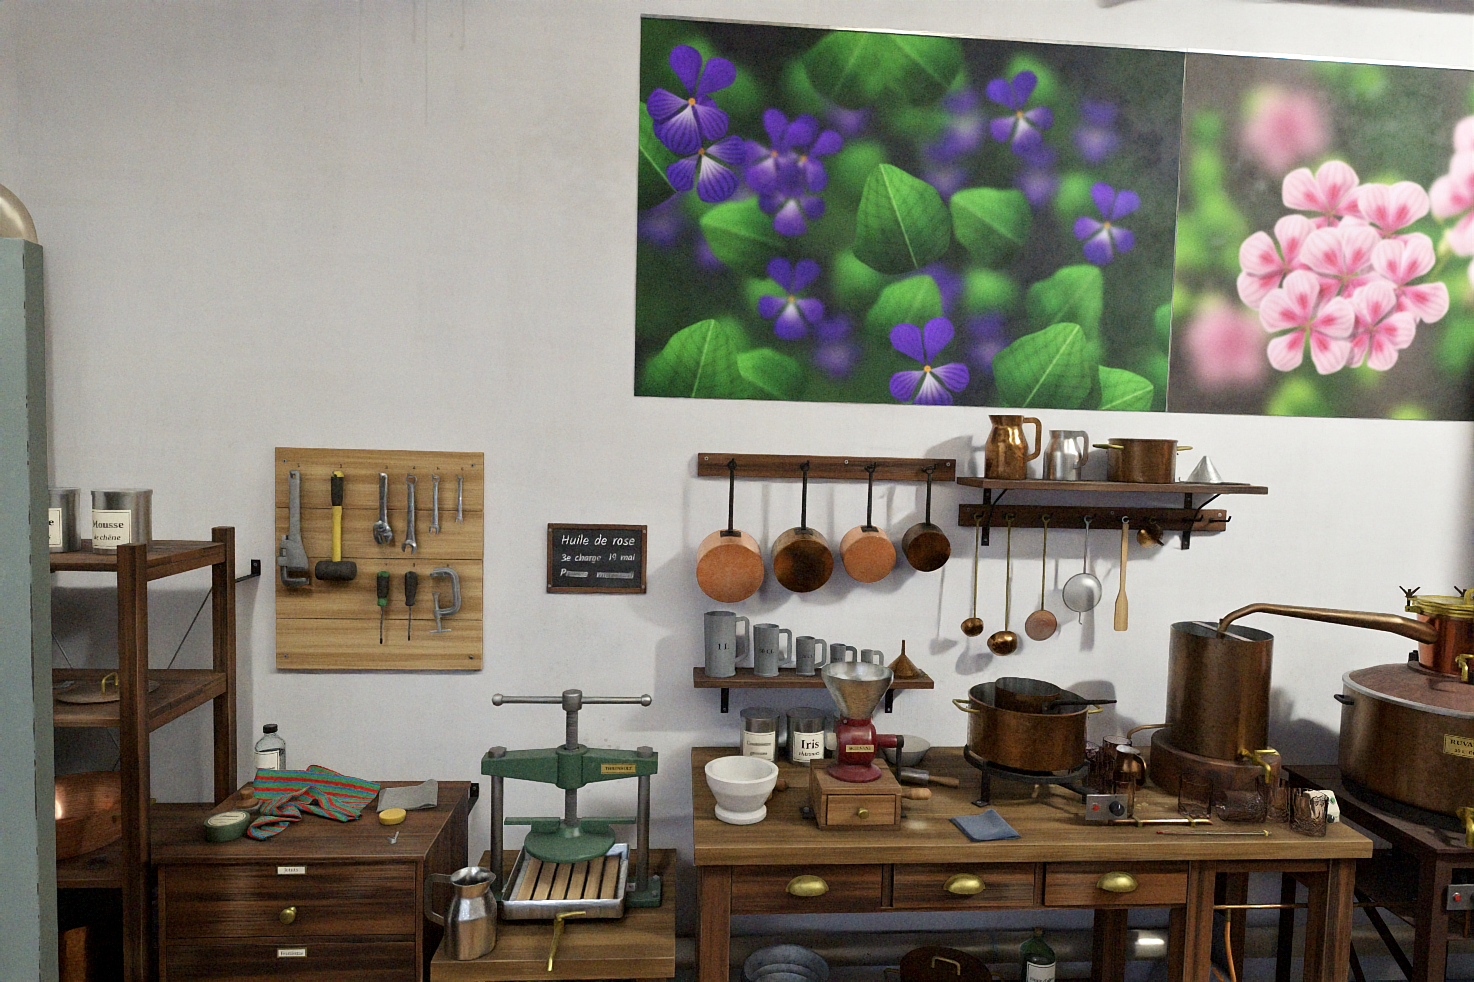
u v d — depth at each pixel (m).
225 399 2.542
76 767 2.574
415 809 2.291
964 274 2.679
